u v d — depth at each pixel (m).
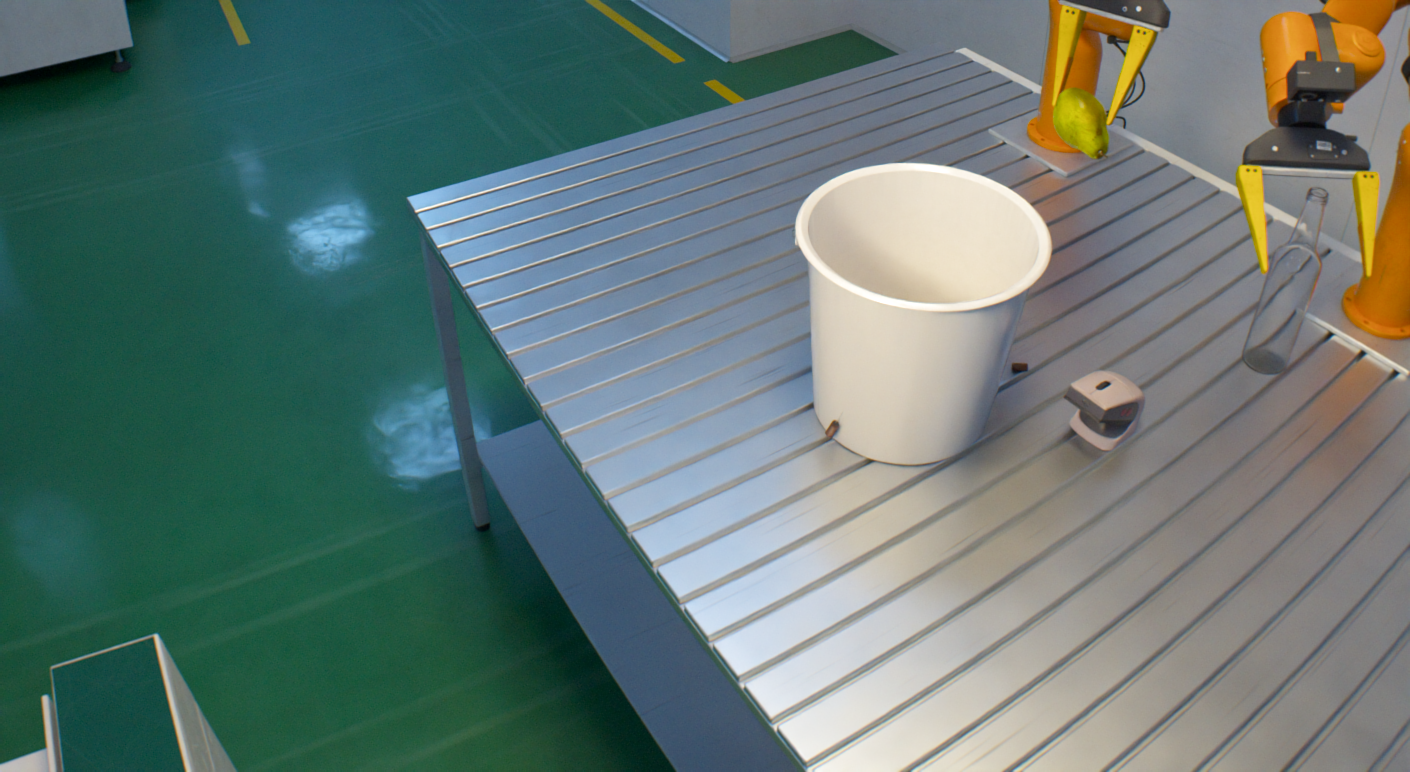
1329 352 1.224
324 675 1.600
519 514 1.726
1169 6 2.903
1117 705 0.802
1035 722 0.797
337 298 2.637
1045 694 0.823
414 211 1.613
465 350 2.461
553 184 1.686
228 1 4.588
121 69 3.900
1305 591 0.899
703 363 1.287
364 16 4.409
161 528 1.882
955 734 0.794
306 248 2.843
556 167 1.735
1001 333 1.047
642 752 1.489
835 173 1.707
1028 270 1.113
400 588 1.797
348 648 1.660
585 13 4.415
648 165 1.751
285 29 4.287
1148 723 0.780
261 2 4.573
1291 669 0.807
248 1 4.586
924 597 0.942
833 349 1.096
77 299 2.569
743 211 1.609
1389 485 0.999
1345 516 0.970
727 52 3.968
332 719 1.517
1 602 1.652
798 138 1.817
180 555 1.822
